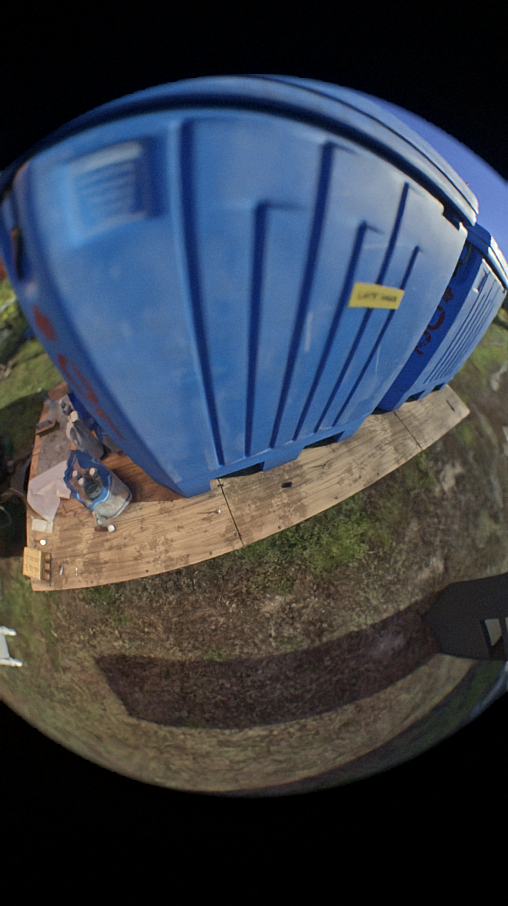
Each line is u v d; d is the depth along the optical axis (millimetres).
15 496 961
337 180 142
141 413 402
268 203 172
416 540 1295
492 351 4030
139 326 262
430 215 175
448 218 188
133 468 992
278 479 991
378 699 545
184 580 1173
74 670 575
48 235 96
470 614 513
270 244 226
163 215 150
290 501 933
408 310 420
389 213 189
